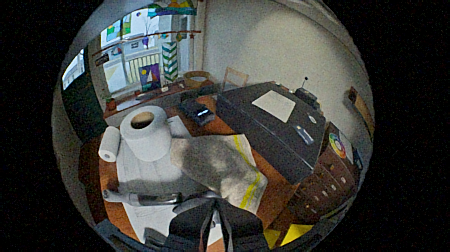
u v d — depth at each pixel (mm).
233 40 1212
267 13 680
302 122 334
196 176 257
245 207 220
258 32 898
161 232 154
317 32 403
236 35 1138
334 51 355
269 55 941
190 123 454
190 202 146
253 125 336
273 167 312
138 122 324
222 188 218
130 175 257
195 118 441
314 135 284
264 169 315
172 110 513
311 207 519
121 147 325
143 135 251
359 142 289
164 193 222
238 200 236
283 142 261
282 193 248
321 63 535
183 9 1043
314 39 474
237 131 412
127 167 274
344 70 343
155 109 334
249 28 952
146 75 1340
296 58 724
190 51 1765
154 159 307
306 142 259
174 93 1578
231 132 432
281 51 814
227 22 1129
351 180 178
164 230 161
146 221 167
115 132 306
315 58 565
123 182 233
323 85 600
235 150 350
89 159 950
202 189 237
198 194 218
